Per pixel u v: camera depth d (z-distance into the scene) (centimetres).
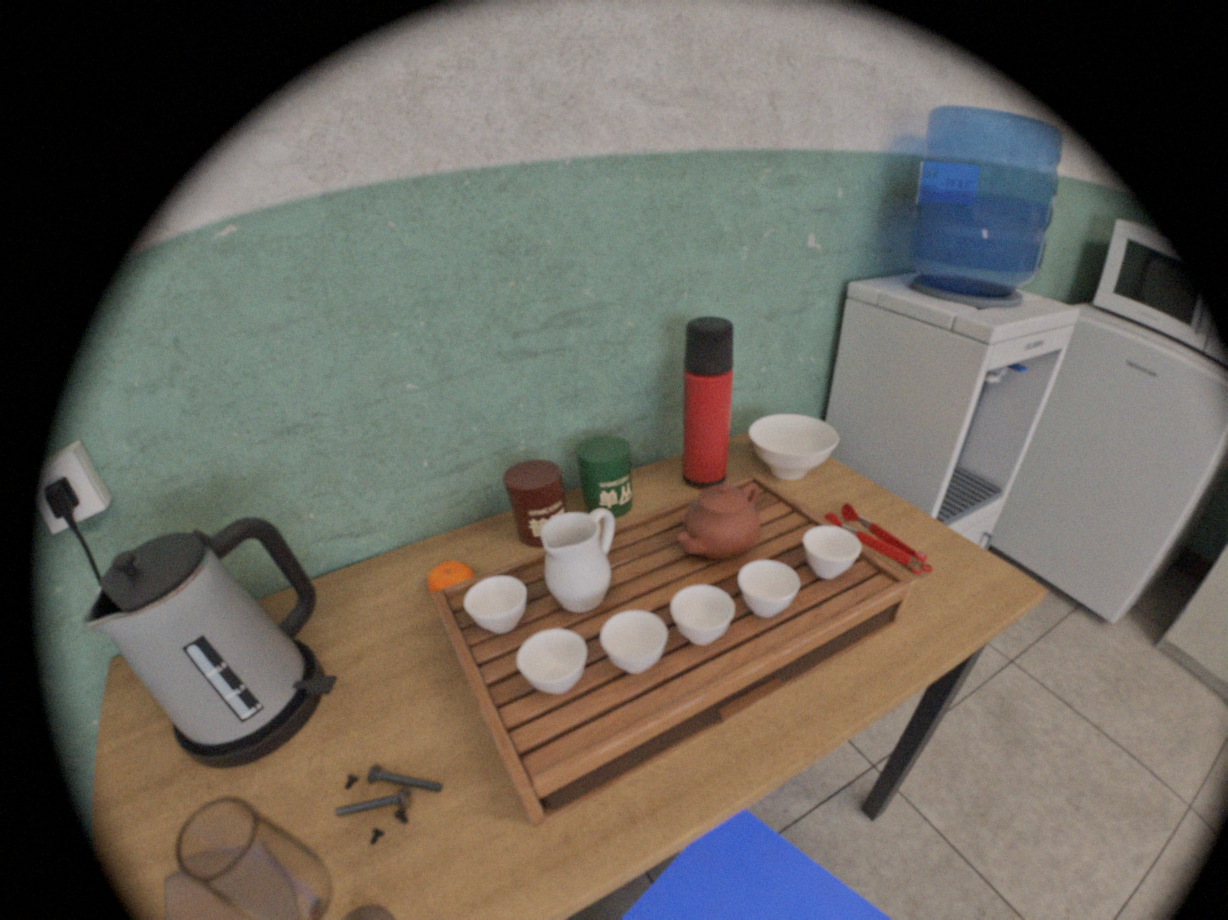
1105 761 124.7
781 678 58.8
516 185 62.6
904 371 93.9
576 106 60.1
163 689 47.4
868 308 95.0
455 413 75.9
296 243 54.2
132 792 51.1
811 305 97.9
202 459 61.3
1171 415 119.3
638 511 87.3
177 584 44.3
